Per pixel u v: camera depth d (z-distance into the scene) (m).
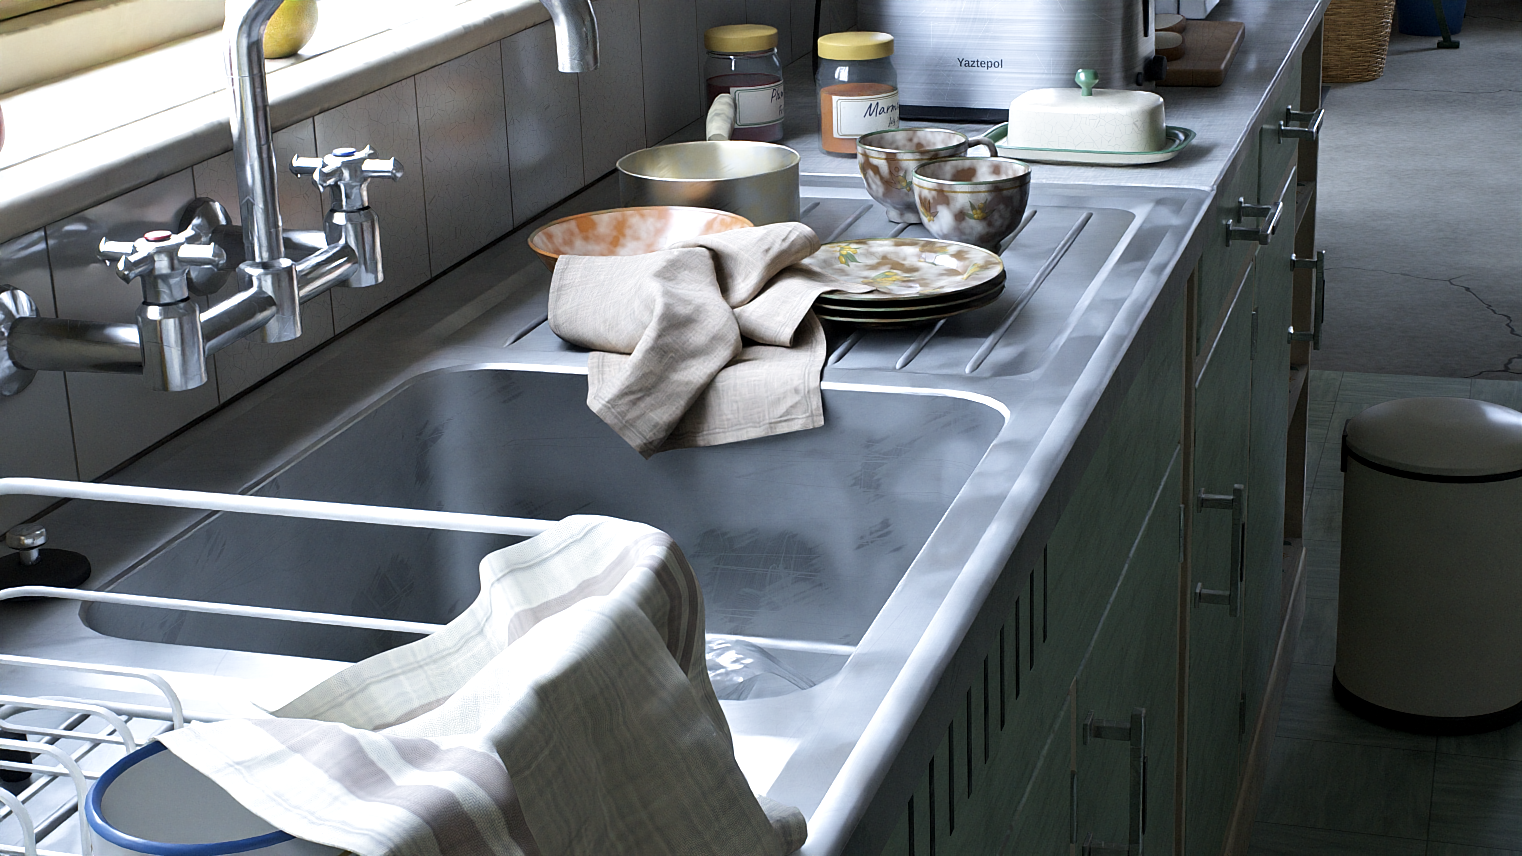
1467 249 5.164
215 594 1.252
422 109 1.664
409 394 1.466
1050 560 1.380
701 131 2.173
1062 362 1.454
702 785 0.786
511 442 1.505
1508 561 2.863
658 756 0.779
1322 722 2.974
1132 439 1.665
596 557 0.882
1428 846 2.665
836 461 1.441
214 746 0.721
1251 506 2.509
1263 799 2.785
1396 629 2.907
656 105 2.118
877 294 1.557
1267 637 2.803
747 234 1.560
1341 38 7.008
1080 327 1.526
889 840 1.037
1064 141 1.976
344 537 1.386
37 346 1.191
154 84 1.438
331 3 1.746
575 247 1.683
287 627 1.324
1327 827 2.715
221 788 0.743
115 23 1.535
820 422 1.429
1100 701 1.592
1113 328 1.518
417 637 1.476
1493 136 6.271
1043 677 1.382
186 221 1.367
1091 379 1.414
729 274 1.569
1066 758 1.473
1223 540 2.261
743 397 1.444
